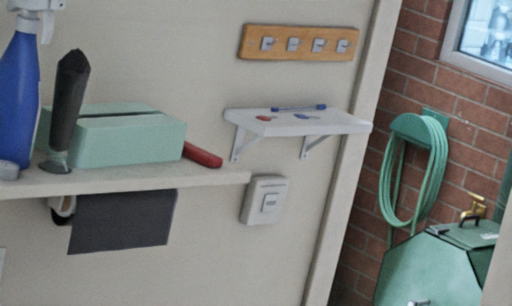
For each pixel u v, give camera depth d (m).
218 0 2.386
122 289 2.455
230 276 2.641
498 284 3.678
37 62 1.973
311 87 2.623
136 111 2.207
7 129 1.974
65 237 2.323
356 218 5.343
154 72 2.340
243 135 2.533
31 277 2.299
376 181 5.273
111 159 2.104
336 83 2.669
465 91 4.989
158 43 2.324
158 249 2.484
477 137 4.961
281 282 2.751
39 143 2.114
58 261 2.329
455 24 5.045
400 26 5.174
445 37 5.076
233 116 2.467
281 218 2.688
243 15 2.439
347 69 2.678
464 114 4.995
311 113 2.591
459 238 3.984
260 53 2.478
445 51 5.079
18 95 1.962
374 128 5.271
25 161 1.993
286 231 2.711
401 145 5.155
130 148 2.127
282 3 2.496
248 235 2.638
